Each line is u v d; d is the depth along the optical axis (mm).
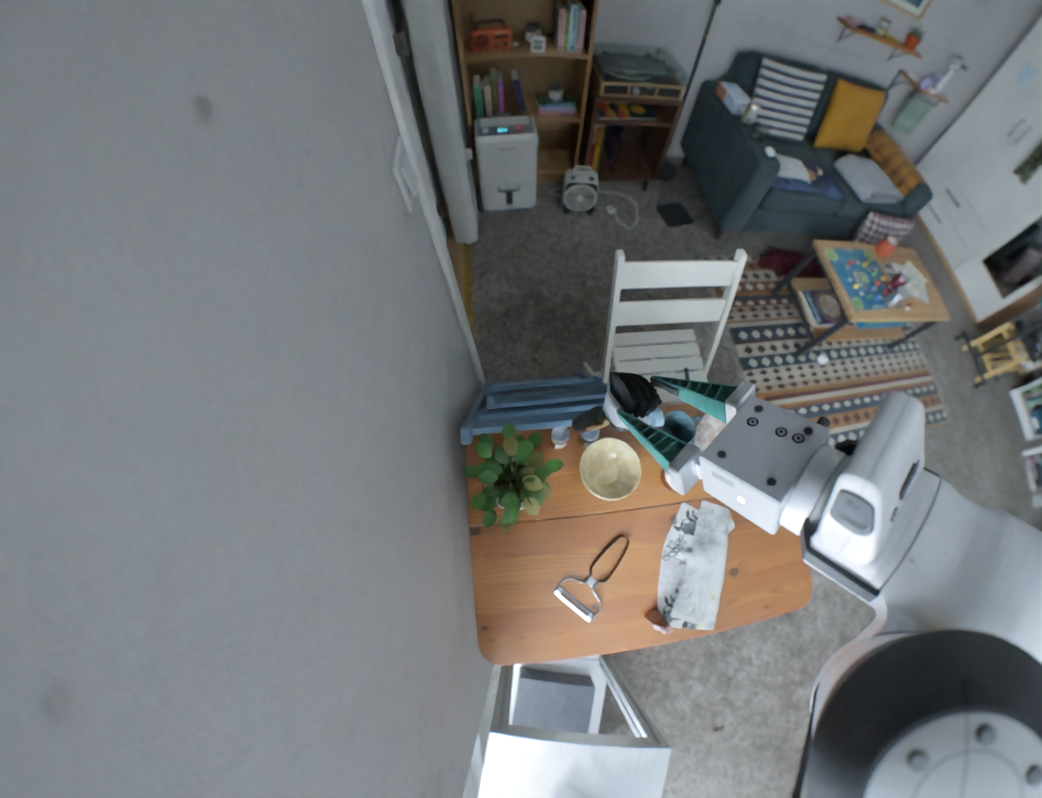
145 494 106
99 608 76
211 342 150
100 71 69
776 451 220
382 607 316
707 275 1014
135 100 89
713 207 1881
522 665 1165
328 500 251
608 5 1354
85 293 83
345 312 309
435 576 520
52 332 72
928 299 1391
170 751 81
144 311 110
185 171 125
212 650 121
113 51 71
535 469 635
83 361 84
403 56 1082
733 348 1753
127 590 89
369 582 298
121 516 94
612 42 1540
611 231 1999
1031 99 995
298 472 218
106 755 57
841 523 157
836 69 1537
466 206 1716
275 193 201
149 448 111
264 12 156
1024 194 1275
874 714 78
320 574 224
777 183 1574
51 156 62
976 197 1629
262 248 191
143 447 108
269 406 195
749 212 1712
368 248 371
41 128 55
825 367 1723
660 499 798
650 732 666
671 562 751
